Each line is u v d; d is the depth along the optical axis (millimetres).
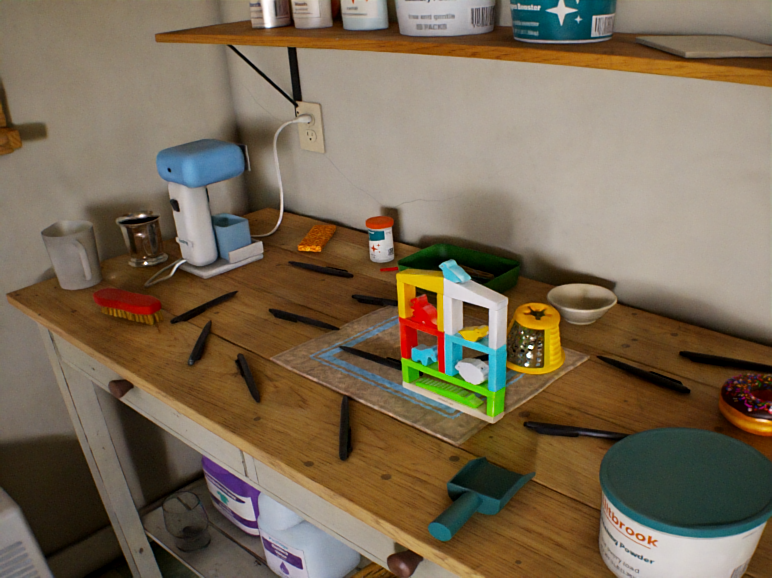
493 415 925
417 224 1483
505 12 1150
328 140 1554
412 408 973
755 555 701
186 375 1086
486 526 773
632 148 1106
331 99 1497
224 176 1341
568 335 1130
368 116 1448
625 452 707
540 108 1185
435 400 987
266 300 1300
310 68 1500
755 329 1088
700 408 936
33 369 1592
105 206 1589
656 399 962
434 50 997
